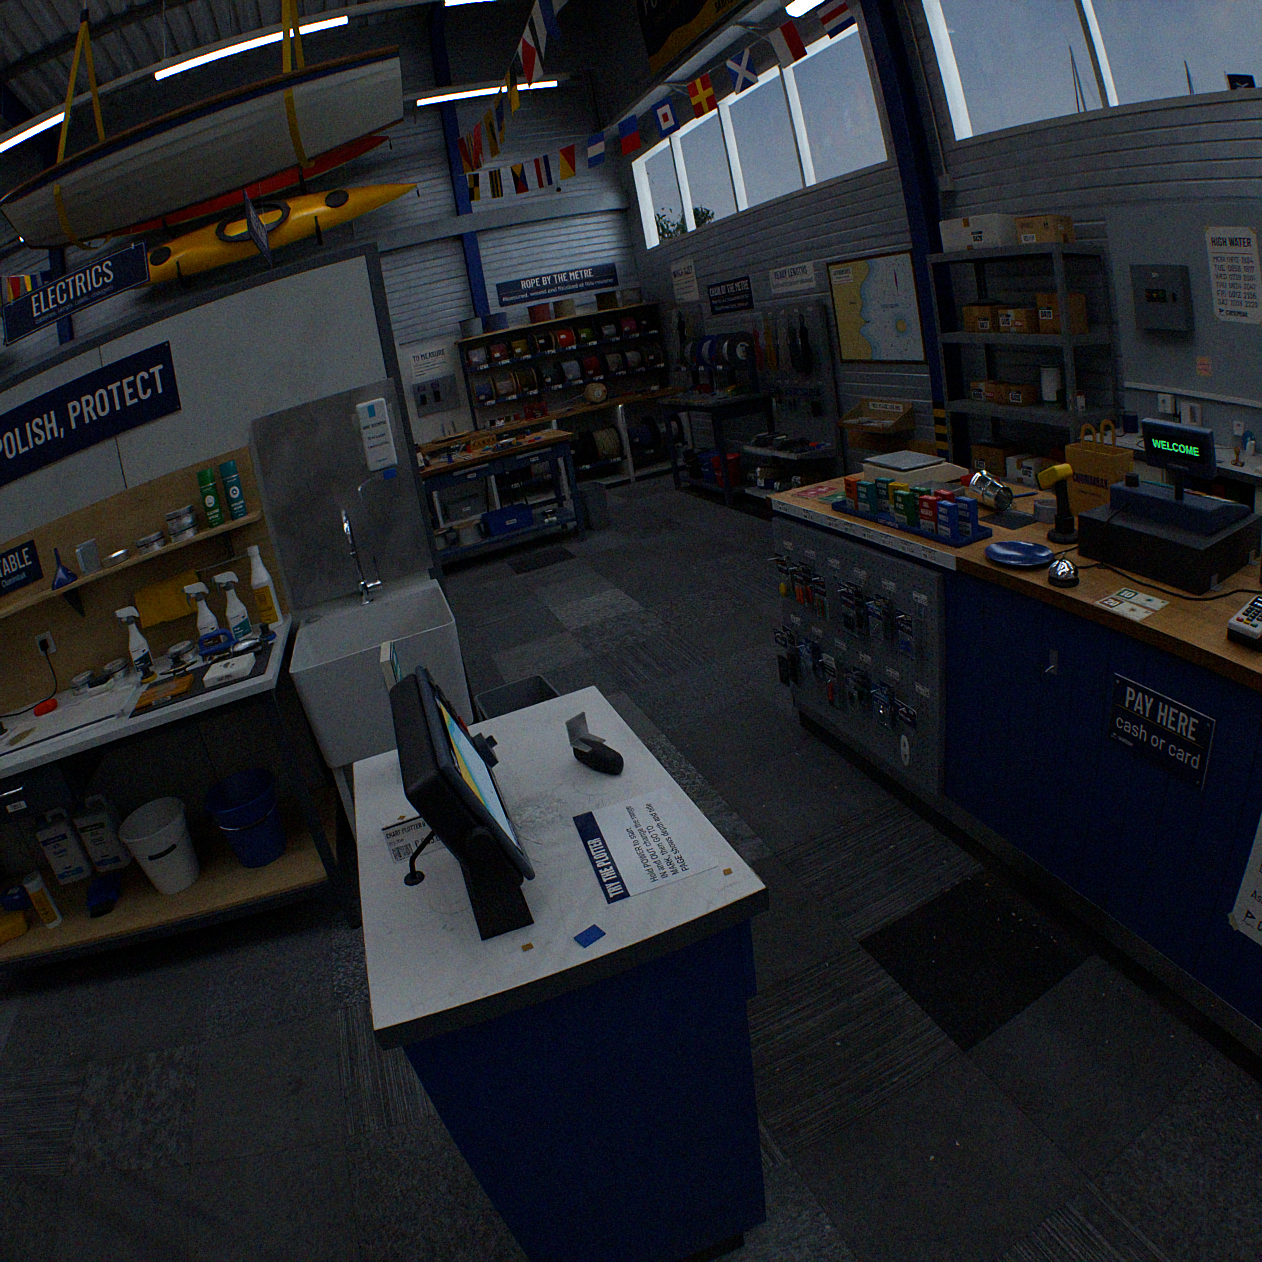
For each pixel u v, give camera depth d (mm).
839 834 2448
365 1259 1247
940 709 2125
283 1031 1966
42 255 6197
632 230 8576
